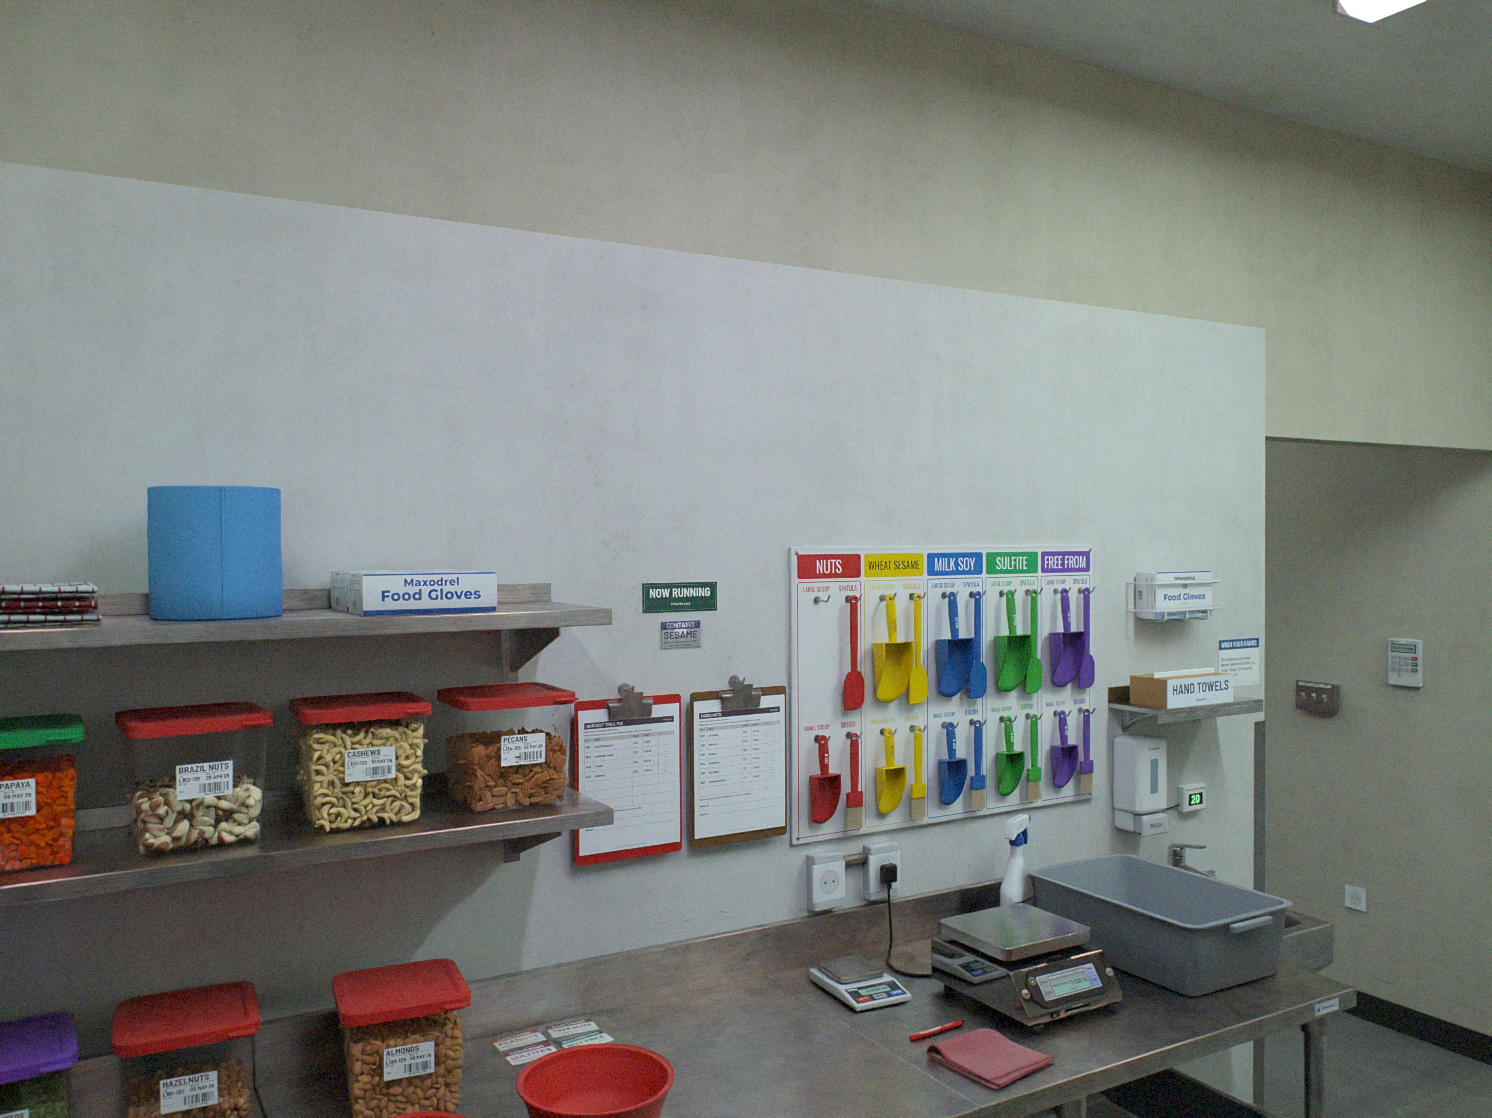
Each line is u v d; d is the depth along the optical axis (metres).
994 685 2.811
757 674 2.496
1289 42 2.830
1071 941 2.312
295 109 2.023
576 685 2.292
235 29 1.974
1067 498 2.937
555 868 2.275
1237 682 3.267
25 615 1.630
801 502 2.545
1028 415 2.868
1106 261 2.997
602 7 2.302
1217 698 3.004
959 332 2.757
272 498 1.819
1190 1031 2.190
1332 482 4.534
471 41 2.174
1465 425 3.817
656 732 2.352
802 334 2.540
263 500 1.797
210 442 1.961
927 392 2.712
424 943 2.151
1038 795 2.851
